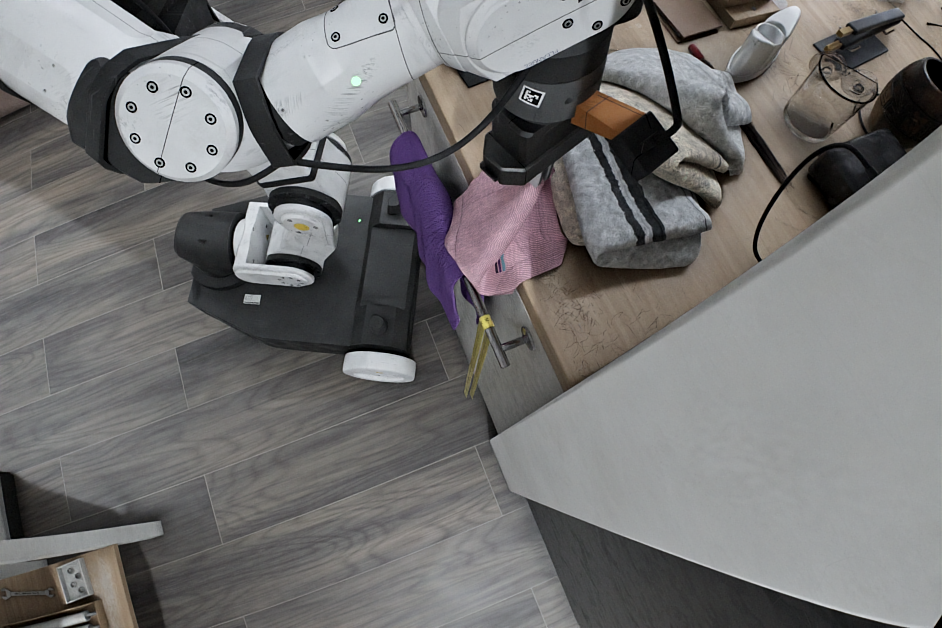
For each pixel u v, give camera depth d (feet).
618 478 1.372
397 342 4.261
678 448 0.951
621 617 2.432
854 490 0.527
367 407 4.736
